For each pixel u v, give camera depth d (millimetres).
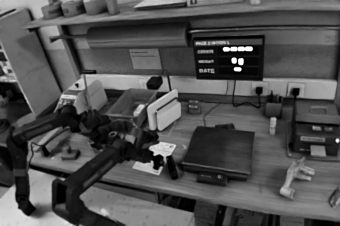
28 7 1778
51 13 1453
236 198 1018
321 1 941
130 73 1789
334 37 1215
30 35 1811
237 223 1625
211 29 1255
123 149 852
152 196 1206
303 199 955
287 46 1328
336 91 1307
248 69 1258
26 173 1047
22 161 1036
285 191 948
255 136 1301
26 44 1785
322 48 1267
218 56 1275
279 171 1092
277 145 1223
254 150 1221
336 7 874
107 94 1935
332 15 1164
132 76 1744
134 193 1246
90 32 1474
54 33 1827
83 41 1777
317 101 1398
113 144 869
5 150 2295
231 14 1339
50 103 2028
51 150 1472
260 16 1295
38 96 1916
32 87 1860
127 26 1401
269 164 1134
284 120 1367
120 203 1138
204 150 1209
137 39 1359
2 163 2317
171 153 1293
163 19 1485
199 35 1462
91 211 775
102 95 1792
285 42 1321
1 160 2276
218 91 1567
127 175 1216
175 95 1494
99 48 1509
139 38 1354
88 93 1653
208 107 1584
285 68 1396
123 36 1389
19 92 2318
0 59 1859
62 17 1445
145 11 1220
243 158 1129
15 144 952
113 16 1239
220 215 1698
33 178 1355
